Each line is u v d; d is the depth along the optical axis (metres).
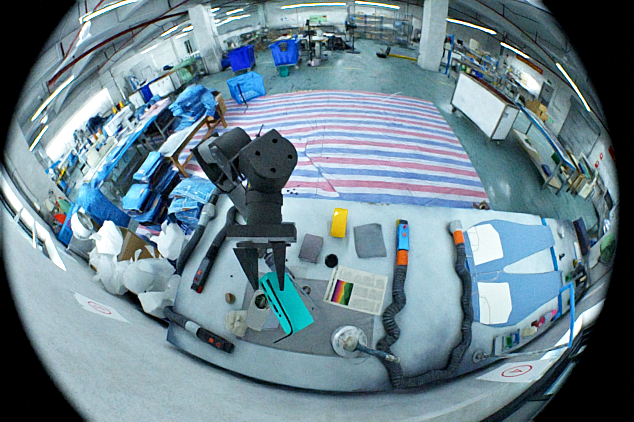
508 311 0.440
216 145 0.272
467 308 0.492
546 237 0.555
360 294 0.623
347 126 2.484
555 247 0.494
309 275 0.682
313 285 0.658
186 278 0.691
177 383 0.273
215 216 0.859
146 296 0.789
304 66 4.473
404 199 1.737
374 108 2.773
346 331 0.433
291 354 0.521
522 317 0.389
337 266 0.690
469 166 1.944
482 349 0.395
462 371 0.371
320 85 3.456
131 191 1.448
